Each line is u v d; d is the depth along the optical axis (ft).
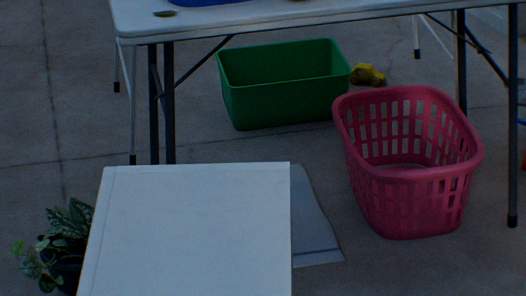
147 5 10.684
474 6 10.752
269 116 13.809
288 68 14.539
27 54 15.652
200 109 14.297
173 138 11.115
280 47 14.417
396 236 11.947
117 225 7.763
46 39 15.993
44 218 12.529
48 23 16.398
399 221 11.834
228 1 10.597
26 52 15.701
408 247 11.894
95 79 15.011
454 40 13.380
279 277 7.256
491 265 11.597
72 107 14.448
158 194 8.045
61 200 12.798
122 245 7.580
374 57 15.231
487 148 13.356
